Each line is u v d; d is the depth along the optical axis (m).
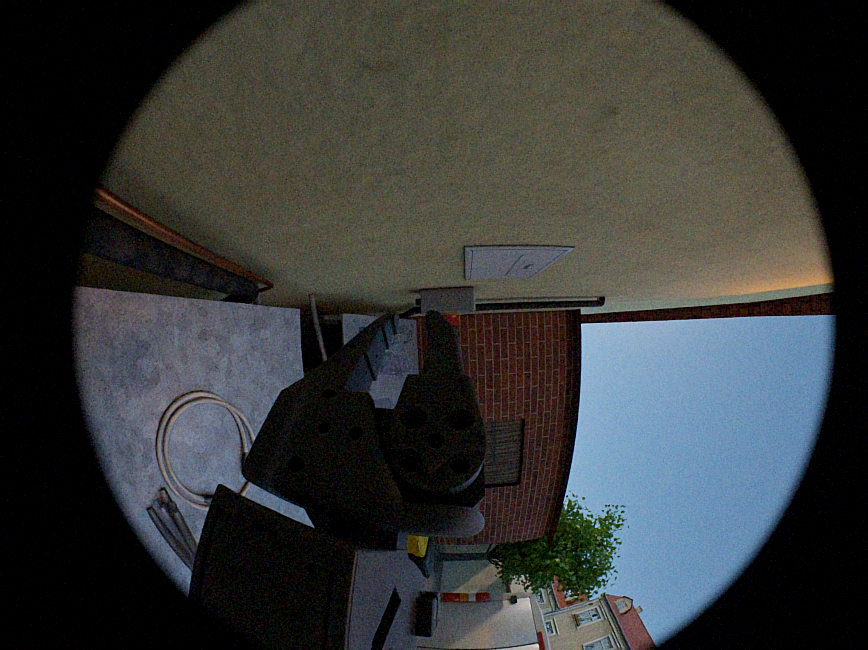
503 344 2.151
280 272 0.315
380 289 0.585
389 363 0.874
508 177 0.139
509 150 0.109
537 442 2.109
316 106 0.060
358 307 1.026
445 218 0.207
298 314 0.360
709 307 1.879
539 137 0.095
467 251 0.305
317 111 0.063
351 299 0.736
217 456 0.140
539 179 0.138
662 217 0.154
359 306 0.984
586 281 0.548
